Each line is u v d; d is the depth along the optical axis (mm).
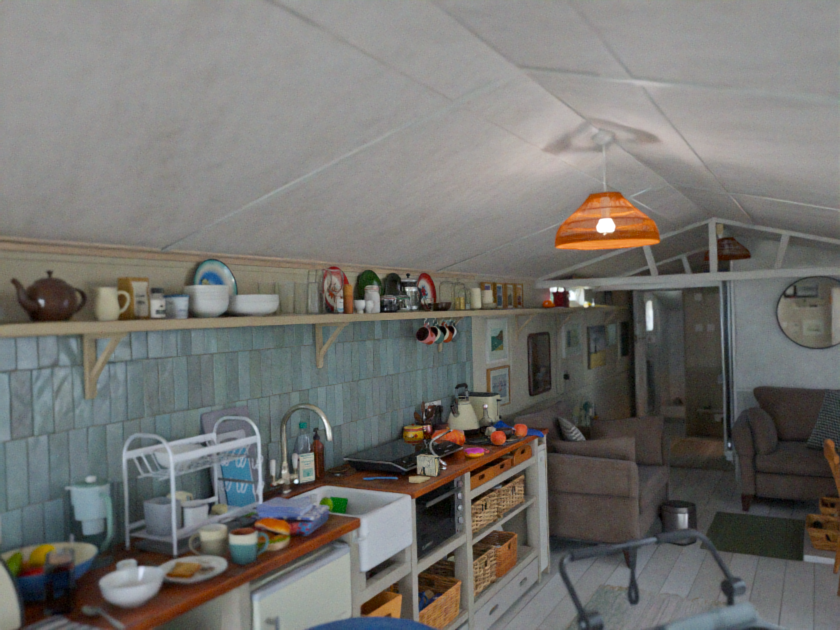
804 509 5692
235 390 2923
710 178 3206
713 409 8866
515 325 5655
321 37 1487
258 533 2227
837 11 1106
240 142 1892
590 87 1981
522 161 2730
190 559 2171
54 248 2230
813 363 6326
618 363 8532
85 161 1758
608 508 4570
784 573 4366
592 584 4285
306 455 3183
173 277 2662
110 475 2401
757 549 4783
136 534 2356
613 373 8315
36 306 2013
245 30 1406
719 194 3743
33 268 2187
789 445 5893
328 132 1984
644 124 2343
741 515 5558
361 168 2329
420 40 1630
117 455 2426
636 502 4503
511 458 4049
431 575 3509
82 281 2332
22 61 1310
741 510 5718
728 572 2080
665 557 4706
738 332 6612
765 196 3501
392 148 2232
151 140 1745
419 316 3841
